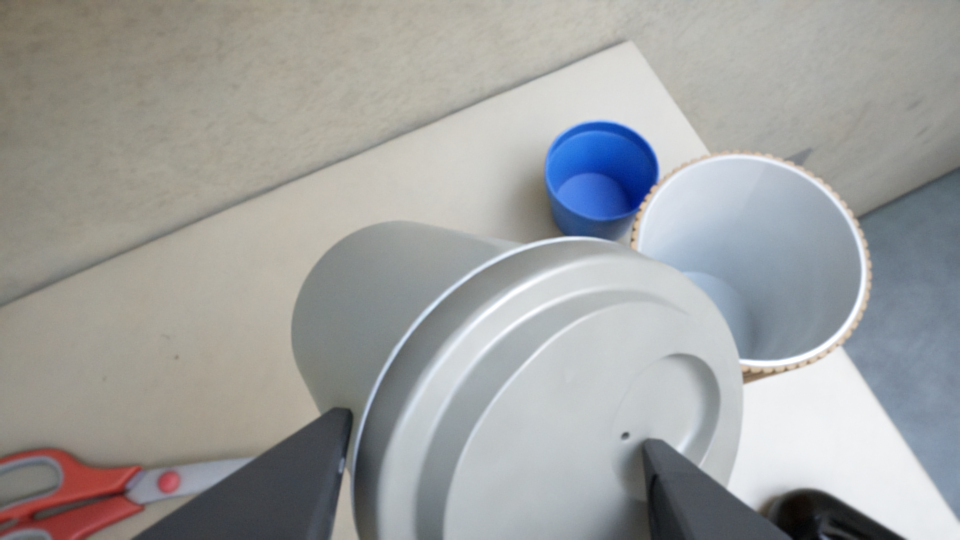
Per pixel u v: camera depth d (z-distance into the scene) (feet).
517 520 0.449
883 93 2.857
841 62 2.404
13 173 1.197
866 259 1.077
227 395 1.375
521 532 0.453
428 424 0.436
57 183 1.262
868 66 2.543
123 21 1.050
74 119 1.161
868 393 1.370
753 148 2.721
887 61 2.585
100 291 1.452
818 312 1.170
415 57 1.415
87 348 1.410
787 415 1.356
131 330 1.422
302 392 1.377
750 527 0.425
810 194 1.140
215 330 1.422
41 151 1.185
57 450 1.310
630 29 1.674
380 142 1.603
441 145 1.568
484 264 0.480
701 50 1.910
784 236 1.240
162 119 1.248
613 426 0.507
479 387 0.431
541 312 0.454
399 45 1.365
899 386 4.294
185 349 1.408
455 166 1.550
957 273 4.550
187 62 1.168
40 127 1.143
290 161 1.512
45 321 1.430
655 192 1.119
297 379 1.386
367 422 0.456
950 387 4.289
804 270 1.227
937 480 4.098
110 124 1.204
